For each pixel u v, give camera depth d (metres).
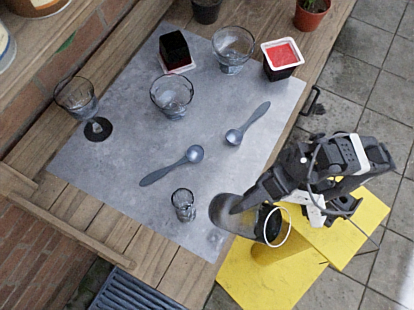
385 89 1.949
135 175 0.790
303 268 1.541
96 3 0.491
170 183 0.784
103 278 1.521
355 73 1.990
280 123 0.852
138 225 0.746
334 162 0.455
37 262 1.068
